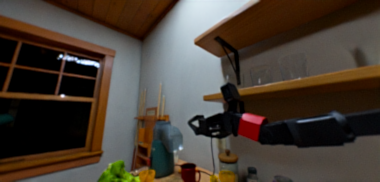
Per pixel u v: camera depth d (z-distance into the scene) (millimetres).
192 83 972
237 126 262
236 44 645
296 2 408
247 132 244
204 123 269
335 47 437
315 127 166
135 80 1845
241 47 675
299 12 449
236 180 513
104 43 1637
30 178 1064
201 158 805
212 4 930
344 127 161
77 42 1424
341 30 432
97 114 1444
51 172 1149
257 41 622
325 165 416
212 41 615
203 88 878
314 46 478
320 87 340
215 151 735
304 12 449
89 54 1591
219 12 866
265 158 545
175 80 1154
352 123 157
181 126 998
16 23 1137
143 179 463
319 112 444
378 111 149
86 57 1578
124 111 1669
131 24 1710
